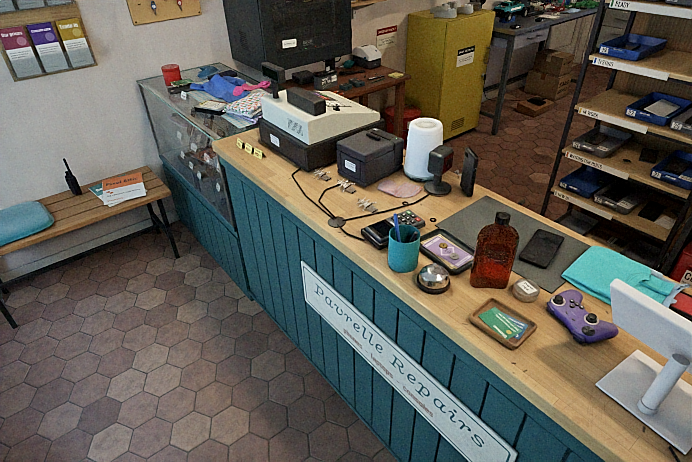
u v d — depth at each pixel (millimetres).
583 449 870
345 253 1297
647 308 763
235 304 2416
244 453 1768
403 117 3535
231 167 1809
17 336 2270
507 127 4148
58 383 2043
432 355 1182
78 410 1932
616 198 2295
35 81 2219
